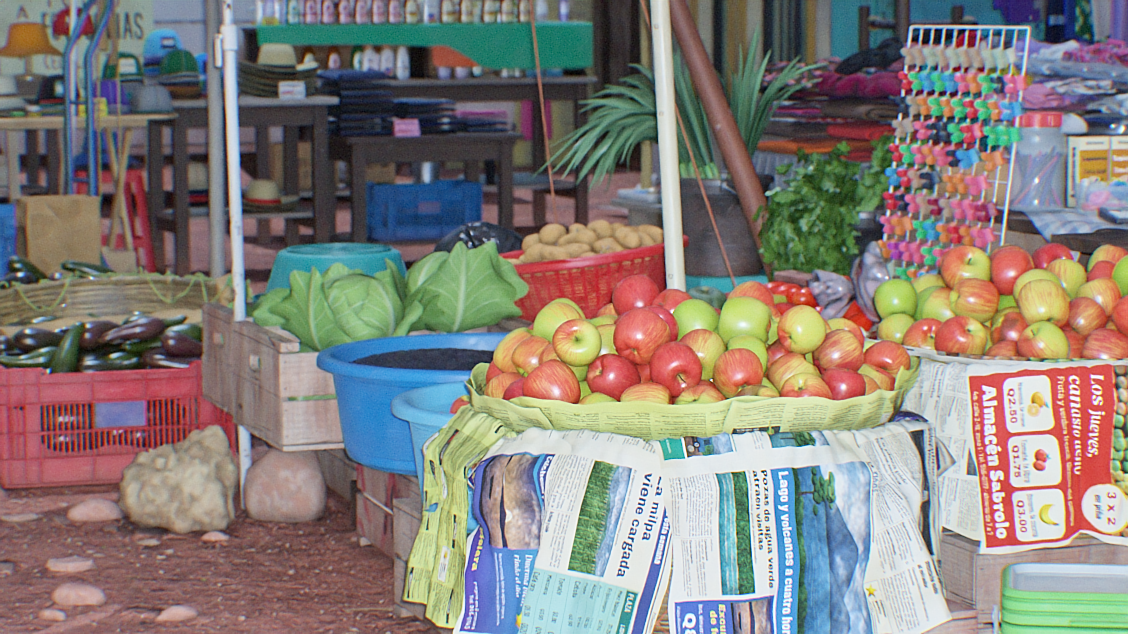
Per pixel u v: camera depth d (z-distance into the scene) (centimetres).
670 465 388.7
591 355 403.2
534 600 389.4
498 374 430.1
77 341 670.1
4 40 1232.0
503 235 696.1
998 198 608.1
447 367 557.5
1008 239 605.0
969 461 441.1
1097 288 455.5
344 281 608.4
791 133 733.3
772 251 651.8
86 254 826.7
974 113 594.4
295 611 527.8
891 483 399.5
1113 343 440.3
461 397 506.6
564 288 645.0
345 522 620.0
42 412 673.0
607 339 408.8
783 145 737.9
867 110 695.1
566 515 390.6
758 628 390.4
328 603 535.1
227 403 645.1
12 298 768.9
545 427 402.1
